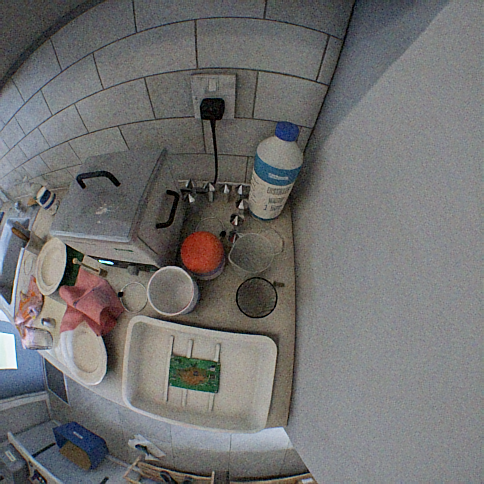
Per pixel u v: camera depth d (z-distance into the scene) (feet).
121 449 1.691
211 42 0.505
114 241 0.625
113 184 0.724
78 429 1.418
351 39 0.324
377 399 0.281
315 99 0.776
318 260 0.918
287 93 0.774
